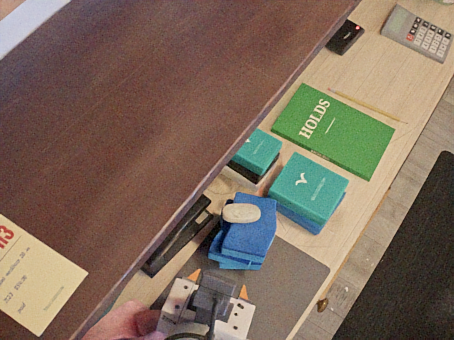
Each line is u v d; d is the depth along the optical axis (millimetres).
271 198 1092
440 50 1349
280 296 1028
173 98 659
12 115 632
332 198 1067
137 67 678
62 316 525
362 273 2054
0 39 657
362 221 1119
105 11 720
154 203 592
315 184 1079
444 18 1429
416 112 1264
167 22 717
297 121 1211
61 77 663
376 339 1927
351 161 1171
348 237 1100
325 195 1069
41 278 541
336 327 1947
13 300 528
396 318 1970
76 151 615
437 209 2203
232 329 836
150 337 923
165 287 1025
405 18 1389
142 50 691
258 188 1116
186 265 1045
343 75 1300
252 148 1079
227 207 1004
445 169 2298
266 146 1083
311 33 726
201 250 1062
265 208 1021
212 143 633
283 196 1063
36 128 626
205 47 701
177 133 636
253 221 1001
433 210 2200
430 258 2094
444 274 2066
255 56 699
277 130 1196
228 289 782
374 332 1940
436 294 2023
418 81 1311
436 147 2356
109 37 699
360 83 1292
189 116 648
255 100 666
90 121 636
